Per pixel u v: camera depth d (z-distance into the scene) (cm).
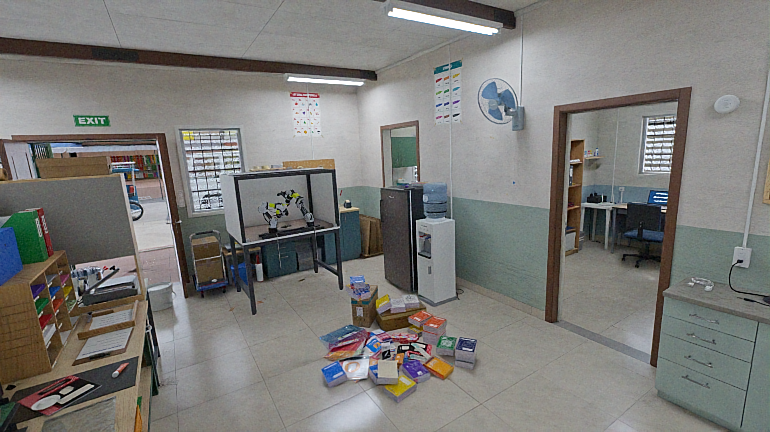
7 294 165.9
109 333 214.6
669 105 511.2
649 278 445.1
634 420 222.4
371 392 260.0
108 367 178.8
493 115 337.0
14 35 328.2
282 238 403.4
